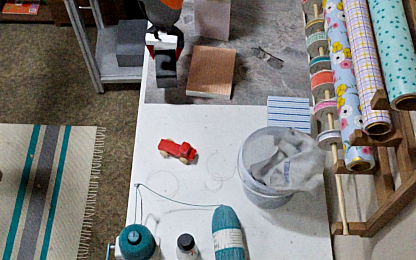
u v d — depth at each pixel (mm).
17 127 2423
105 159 2338
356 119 985
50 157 2337
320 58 1226
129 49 2371
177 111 1587
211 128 1554
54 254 2095
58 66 2628
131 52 2361
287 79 1653
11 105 2497
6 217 2180
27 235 2138
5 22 2791
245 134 1543
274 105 1493
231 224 1308
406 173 840
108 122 2445
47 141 2382
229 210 1339
